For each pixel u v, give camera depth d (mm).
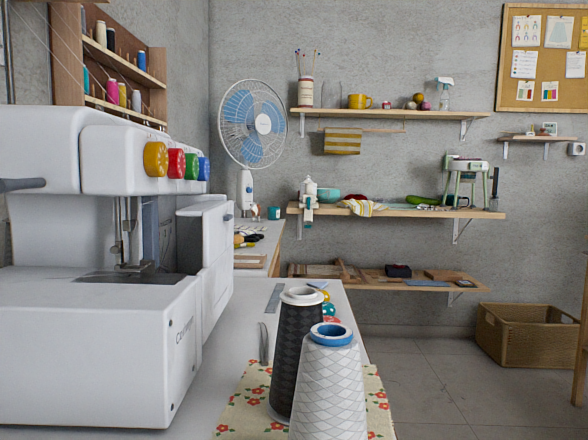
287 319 337
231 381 409
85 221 437
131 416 320
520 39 2111
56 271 422
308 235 2279
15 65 717
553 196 2229
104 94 962
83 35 822
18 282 375
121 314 309
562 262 2275
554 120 2176
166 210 558
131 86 1184
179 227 599
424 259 2286
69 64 814
